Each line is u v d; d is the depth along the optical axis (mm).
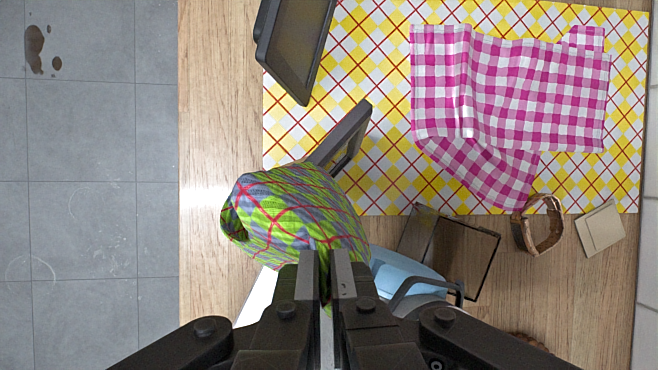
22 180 1198
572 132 487
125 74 1231
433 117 455
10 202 1196
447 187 465
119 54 1224
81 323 1252
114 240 1254
